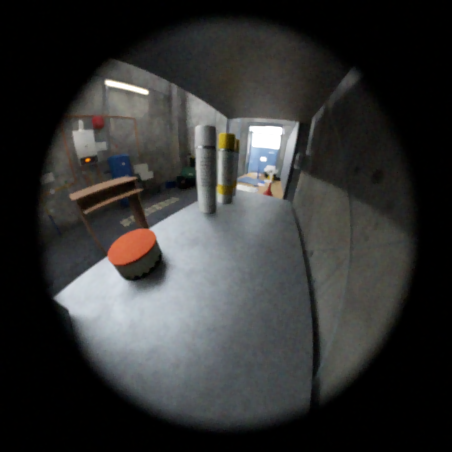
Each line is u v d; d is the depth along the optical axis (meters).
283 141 2.628
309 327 0.112
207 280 0.173
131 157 2.543
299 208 0.452
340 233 0.152
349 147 0.142
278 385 0.064
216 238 0.264
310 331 0.107
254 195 0.577
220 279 0.176
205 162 0.284
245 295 0.155
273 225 0.332
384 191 0.071
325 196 0.233
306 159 0.429
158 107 2.657
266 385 0.066
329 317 0.115
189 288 0.158
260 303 0.145
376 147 0.079
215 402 0.054
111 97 1.421
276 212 0.415
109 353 0.064
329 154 0.227
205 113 3.064
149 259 0.165
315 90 0.160
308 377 0.065
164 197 3.111
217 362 0.086
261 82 0.189
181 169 4.064
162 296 0.140
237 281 0.175
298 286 0.167
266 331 0.114
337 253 0.149
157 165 3.448
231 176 0.399
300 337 0.103
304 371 0.071
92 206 0.775
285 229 0.317
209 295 0.152
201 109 3.038
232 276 0.182
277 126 2.519
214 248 0.236
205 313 0.130
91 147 1.395
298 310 0.133
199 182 0.317
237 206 0.435
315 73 0.113
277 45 0.083
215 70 0.159
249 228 0.310
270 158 8.858
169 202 2.807
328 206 0.211
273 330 0.114
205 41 0.087
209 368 0.080
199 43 0.090
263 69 0.144
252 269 0.196
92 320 0.082
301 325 0.115
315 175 0.320
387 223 0.065
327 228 0.200
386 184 0.068
